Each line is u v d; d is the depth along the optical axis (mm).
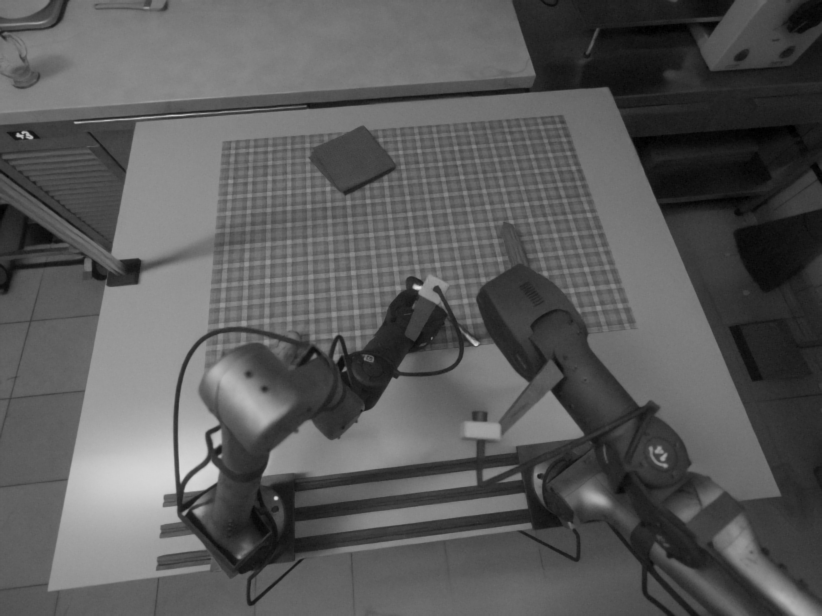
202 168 960
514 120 1026
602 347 799
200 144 988
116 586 1345
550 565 1379
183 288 840
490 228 902
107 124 1077
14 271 1787
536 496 671
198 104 1050
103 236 1574
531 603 1337
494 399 759
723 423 746
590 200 934
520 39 1130
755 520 1437
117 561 654
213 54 1096
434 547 1396
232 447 360
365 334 805
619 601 1341
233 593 1341
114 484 698
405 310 704
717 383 774
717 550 362
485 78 1072
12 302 1730
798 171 1639
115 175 1279
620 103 1198
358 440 729
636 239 895
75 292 1751
